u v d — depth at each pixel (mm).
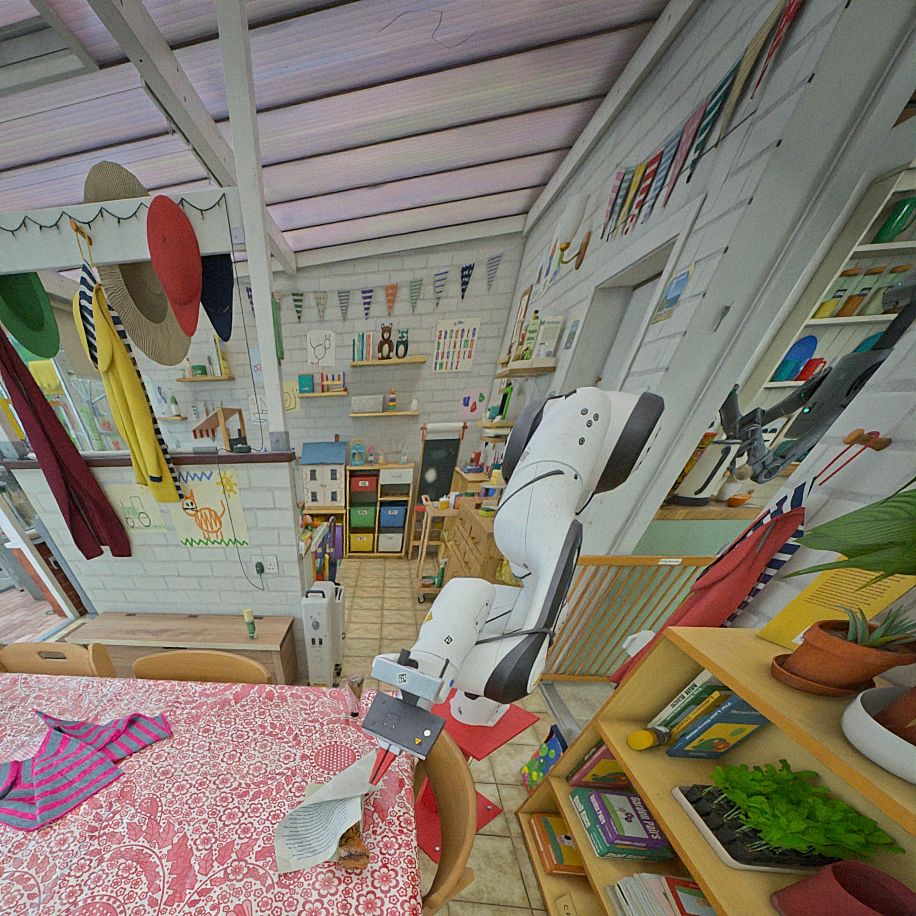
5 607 3361
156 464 1344
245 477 1459
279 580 1792
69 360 2893
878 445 624
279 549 1671
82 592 2927
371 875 510
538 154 1901
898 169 1650
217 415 2394
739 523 1520
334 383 3209
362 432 3525
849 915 516
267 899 489
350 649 2553
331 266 2767
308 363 3192
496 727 1013
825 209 891
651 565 1552
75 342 2934
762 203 914
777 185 893
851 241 1806
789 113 829
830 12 762
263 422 3550
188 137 1421
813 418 1548
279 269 2791
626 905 856
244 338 3119
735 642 711
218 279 1165
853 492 664
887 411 626
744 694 601
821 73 789
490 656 458
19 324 1264
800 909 567
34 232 1058
